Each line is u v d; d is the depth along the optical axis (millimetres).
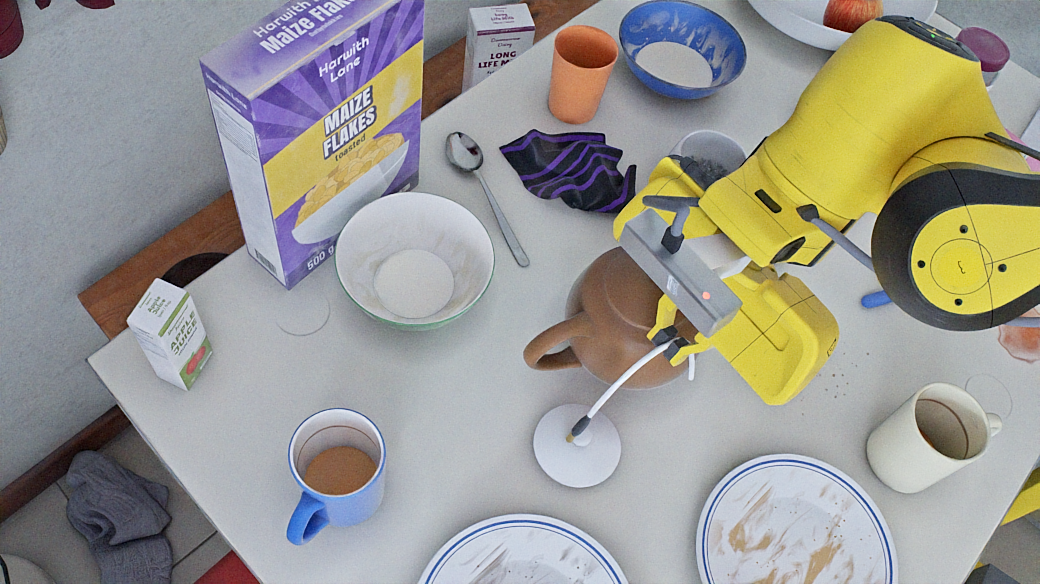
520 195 946
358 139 794
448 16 1474
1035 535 1455
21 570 1371
